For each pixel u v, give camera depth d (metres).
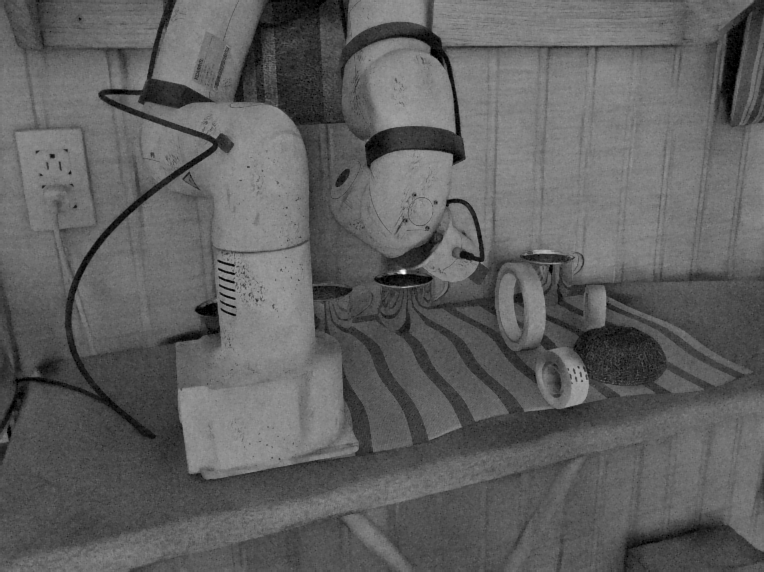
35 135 0.741
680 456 1.265
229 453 0.527
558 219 1.024
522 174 0.980
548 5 0.902
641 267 1.108
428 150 0.569
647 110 1.029
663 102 1.036
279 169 0.500
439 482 0.545
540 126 0.970
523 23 0.896
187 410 0.518
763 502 1.394
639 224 1.082
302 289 0.543
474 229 0.976
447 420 0.609
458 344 0.787
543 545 1.198
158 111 0.562
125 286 0.823
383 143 0.557
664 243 1.112
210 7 0.583
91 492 0.516
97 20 0.720
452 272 0.675
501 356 0.749
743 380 0.678
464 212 0.963
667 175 1.076
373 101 0.567
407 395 0.661
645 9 0.957
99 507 0.497
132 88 0.768
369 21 0.588
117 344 0.838
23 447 0.584
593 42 0.942
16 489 0.522
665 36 0.981
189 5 0.578
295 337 0.546
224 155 0.497
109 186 0.786
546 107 0.965
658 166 1.065
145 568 0.933
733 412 0.651
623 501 1.242
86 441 0.591
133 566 0.471
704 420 0.639
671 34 0.984
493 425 0.602
